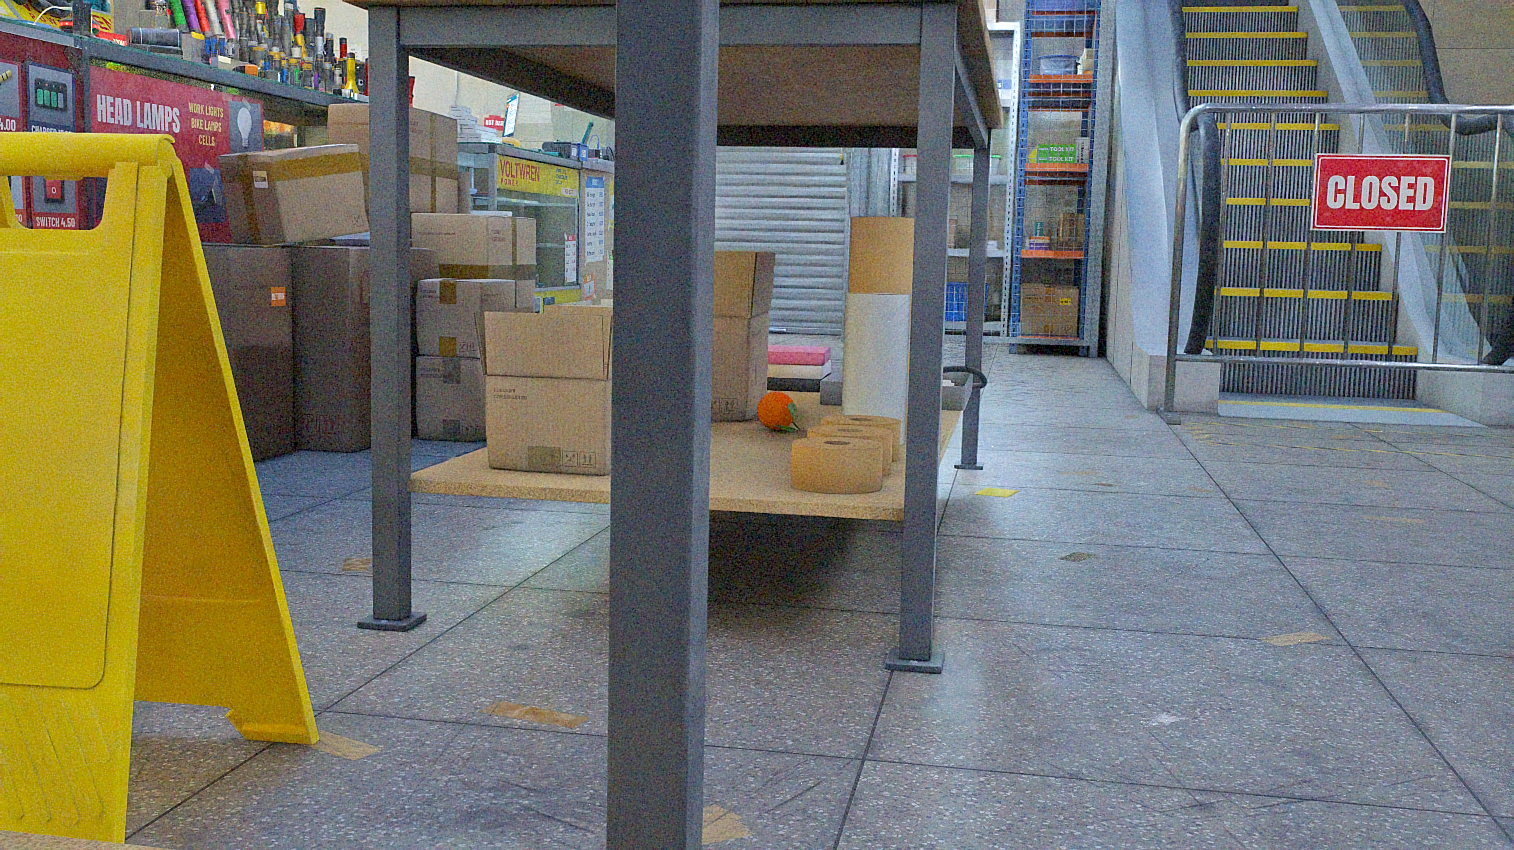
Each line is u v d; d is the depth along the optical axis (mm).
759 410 2491
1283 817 1331
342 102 4313
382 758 1426
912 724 1568
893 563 2376
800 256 8730
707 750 1471
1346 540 2667
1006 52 8878
